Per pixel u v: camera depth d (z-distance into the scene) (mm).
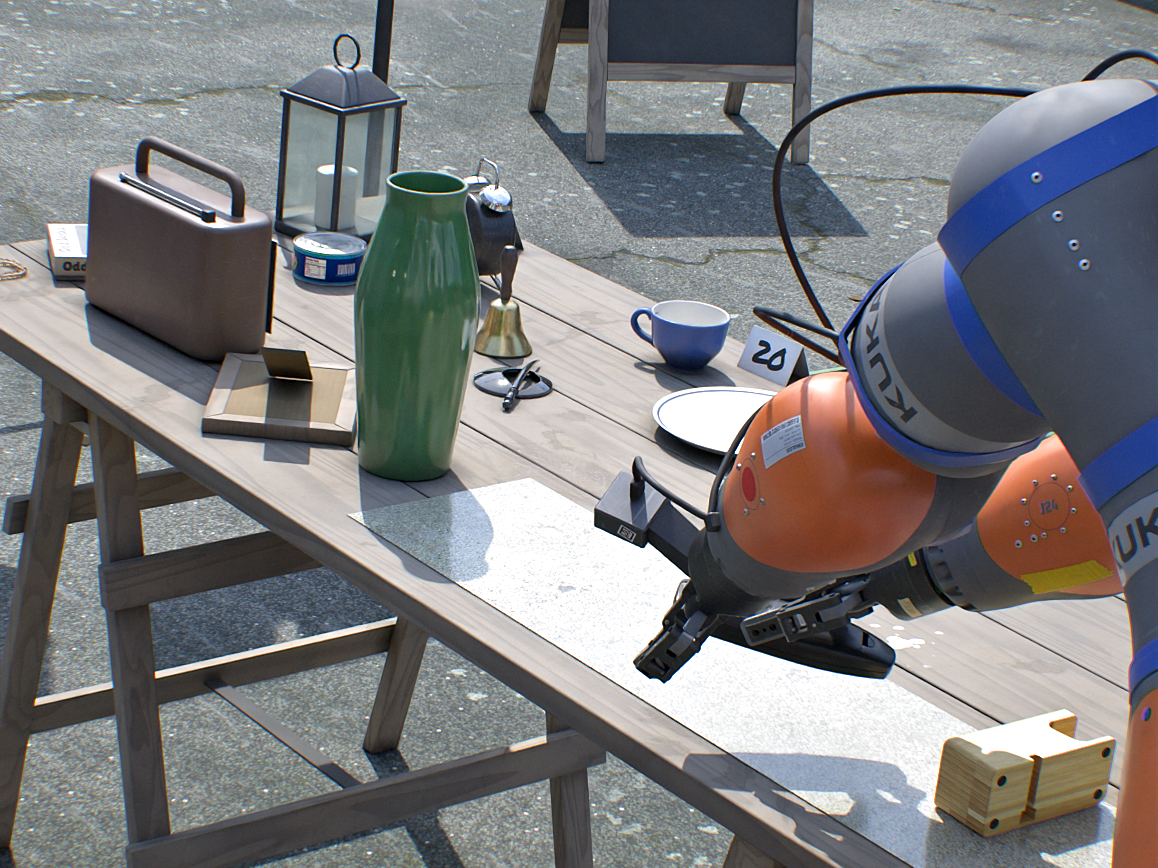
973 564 2180
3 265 3301
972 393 1698
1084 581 2144
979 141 1558
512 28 7958
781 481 1871
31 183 6162
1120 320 1497
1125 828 1441
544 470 2863
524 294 3377
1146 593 1492
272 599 4287
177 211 3037
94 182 3133
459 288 2731
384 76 5199
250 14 7834
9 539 4396
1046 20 8796
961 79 7914
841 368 4993
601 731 2363
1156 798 1421
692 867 3647
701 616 2076
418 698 4025
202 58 7324
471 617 2520
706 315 3207
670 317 3208
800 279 1915
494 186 3328
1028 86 7921
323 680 4049
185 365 3045
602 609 2559
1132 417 1496
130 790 3151
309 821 3279
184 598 4259
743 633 2301
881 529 1876
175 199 3055
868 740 2363
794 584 1968
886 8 8708
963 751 2226
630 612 2559
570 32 7009
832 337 1787
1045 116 1538
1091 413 1512
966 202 1536
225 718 3909
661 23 6724
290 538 2695
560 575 2620
